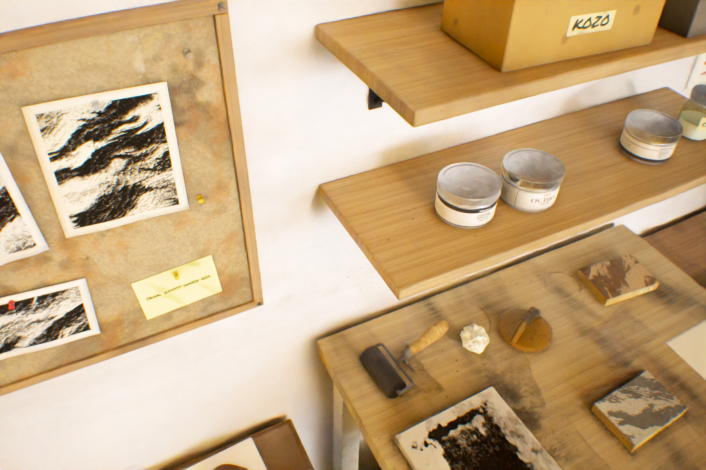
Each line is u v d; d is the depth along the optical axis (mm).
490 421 1030
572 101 1118
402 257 817
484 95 628
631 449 1002
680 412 1039
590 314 1247
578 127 1089
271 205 933
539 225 873
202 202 833
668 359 1157
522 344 1167
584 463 991
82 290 846
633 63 711
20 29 609
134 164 759
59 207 747
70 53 642
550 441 1023
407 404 1077
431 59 689
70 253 802
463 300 1274
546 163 895
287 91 816
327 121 880
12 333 834
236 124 789
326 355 1159
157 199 806
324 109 864
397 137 967
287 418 1365
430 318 1234
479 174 871
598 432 1036
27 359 882
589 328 1218
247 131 826
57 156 705
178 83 722
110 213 785
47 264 796
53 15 622
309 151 900
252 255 955
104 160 737
